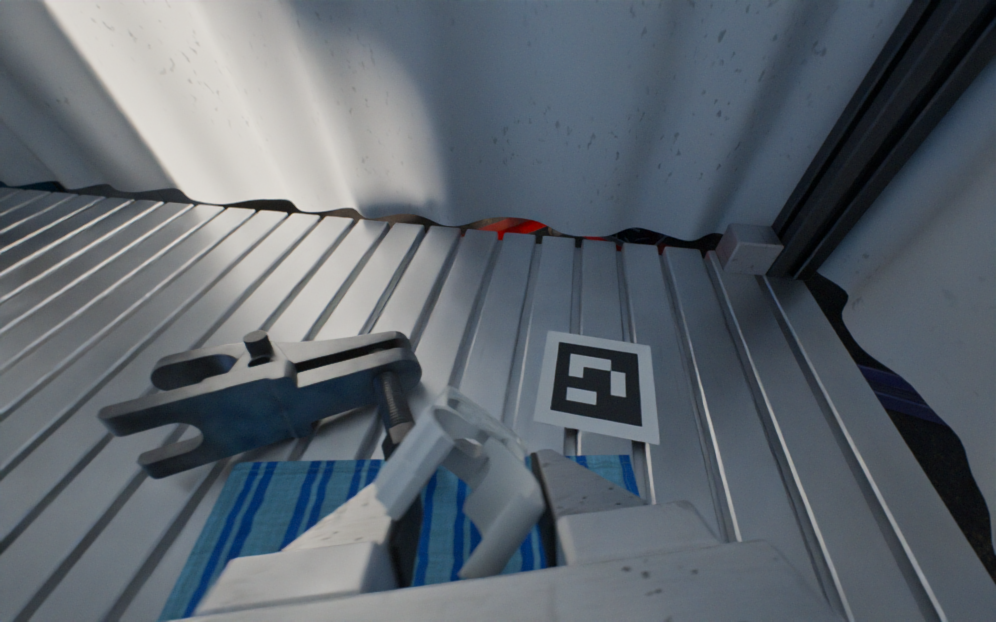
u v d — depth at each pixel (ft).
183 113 1.261
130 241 1.313
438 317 1.034
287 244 1.292
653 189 1.236
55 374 0.919
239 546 0.640
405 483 0.245
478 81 1.061
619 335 0.982
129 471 0.736
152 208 1.484
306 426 0.758
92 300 1.095
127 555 0.634
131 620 0.573
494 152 1.226
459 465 0.363
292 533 0.653
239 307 1.068
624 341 1.017
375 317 1.073
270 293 1.111
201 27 1.101
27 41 1.193
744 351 0.953
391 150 1.253
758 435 0.780
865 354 3.876
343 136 1.185
